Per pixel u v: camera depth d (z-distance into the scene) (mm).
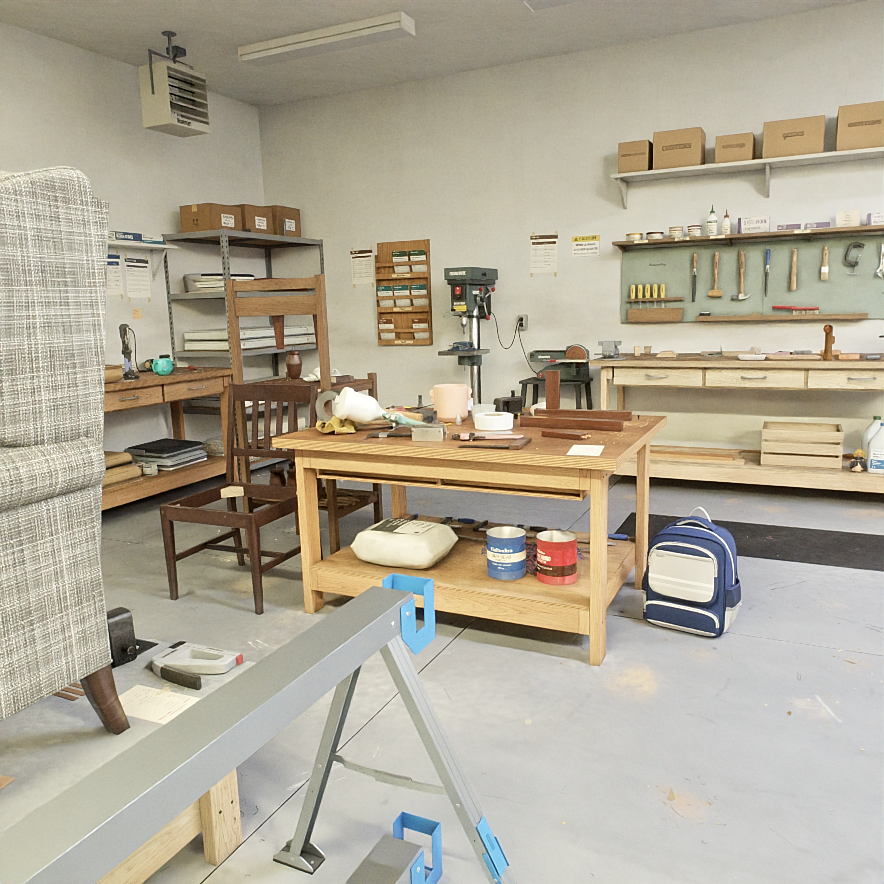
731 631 2903
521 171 5656
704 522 2894
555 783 2019
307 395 3515
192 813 1723
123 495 4674
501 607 2783
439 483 2852
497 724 2310
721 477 4791
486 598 2804
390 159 6101
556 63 5411
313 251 6567
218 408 5788
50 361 1273
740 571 3533
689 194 5180
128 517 4788
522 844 1795
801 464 4649
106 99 5169
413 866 1570
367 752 2185
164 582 3613
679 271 5274
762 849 1756
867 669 2580
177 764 955
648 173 5005
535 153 5587
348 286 6476
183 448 5270
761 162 4707
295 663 1218
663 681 2540
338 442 2899
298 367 4014
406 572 3040
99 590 1392
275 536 4294
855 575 3441
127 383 4583
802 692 2443
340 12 4507
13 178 1198
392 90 5991
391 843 1620
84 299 1337
